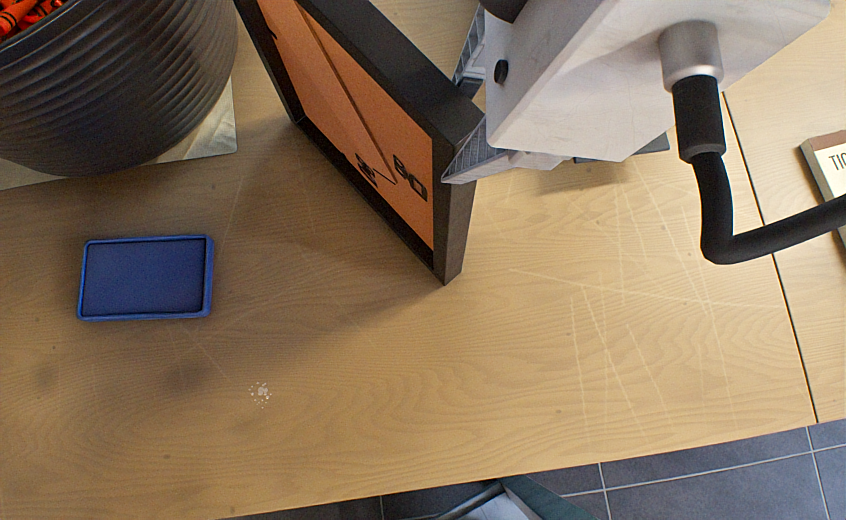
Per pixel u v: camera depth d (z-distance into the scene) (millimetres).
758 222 517
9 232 537
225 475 478
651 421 479
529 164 186
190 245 516
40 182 549
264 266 521
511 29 155
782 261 508
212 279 520
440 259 442
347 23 266
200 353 504
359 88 344
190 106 510
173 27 419
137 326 511
